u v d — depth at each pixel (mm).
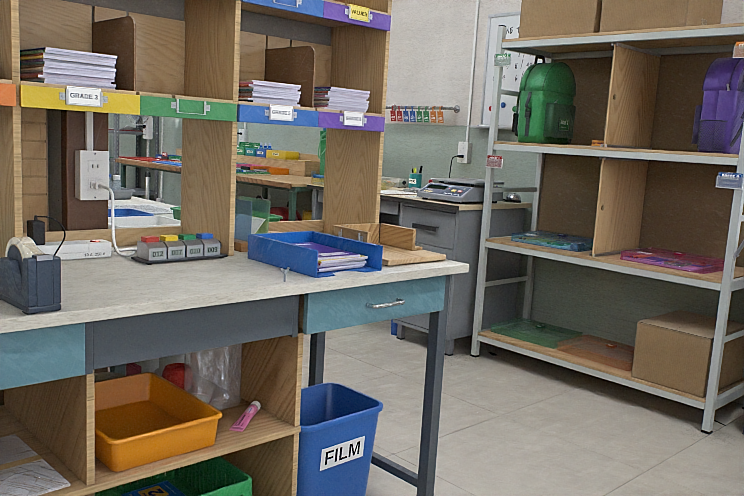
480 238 3603
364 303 1690
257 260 1744
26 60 1505
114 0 1746
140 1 1790
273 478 1735
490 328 3679
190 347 1412
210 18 1782
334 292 1620
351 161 2178
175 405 1668
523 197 3903
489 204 3489
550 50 3558
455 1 4157
